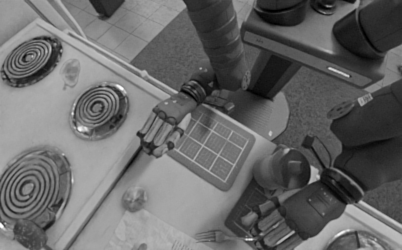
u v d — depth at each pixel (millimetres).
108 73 499
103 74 498
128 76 487
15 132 433
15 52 521
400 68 1580
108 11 1830
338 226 348
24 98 472
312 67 466
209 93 375
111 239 349
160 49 1683
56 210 417
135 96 469
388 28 335
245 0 1975
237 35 259
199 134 432
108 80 490
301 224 217
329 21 450
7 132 433
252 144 422
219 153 414
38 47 527
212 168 402
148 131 300
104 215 367
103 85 482
